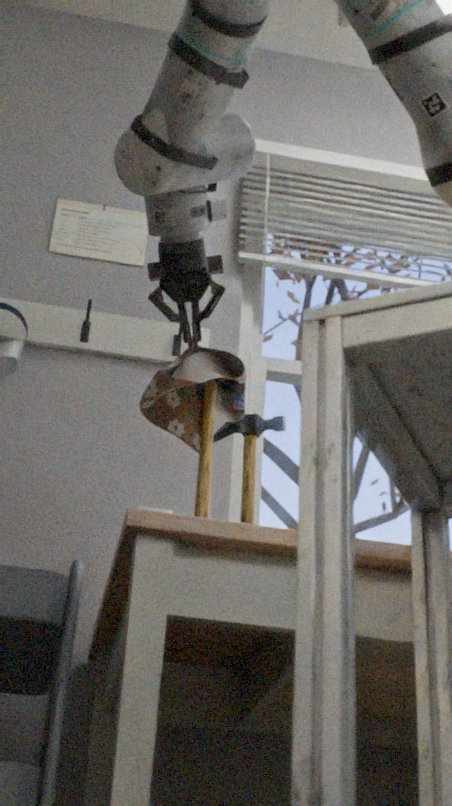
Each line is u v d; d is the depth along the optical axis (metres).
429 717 1.232
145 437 2.321
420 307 1.056
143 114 1.549
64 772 1.949
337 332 1.078
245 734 2.042
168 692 1.991
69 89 2.791
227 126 1.633
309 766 0.871
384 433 1.207
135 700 1.414
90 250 2.537
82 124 2.739
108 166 2.684
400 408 1.234
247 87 2.911
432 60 1.368
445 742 1.211
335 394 1.042
